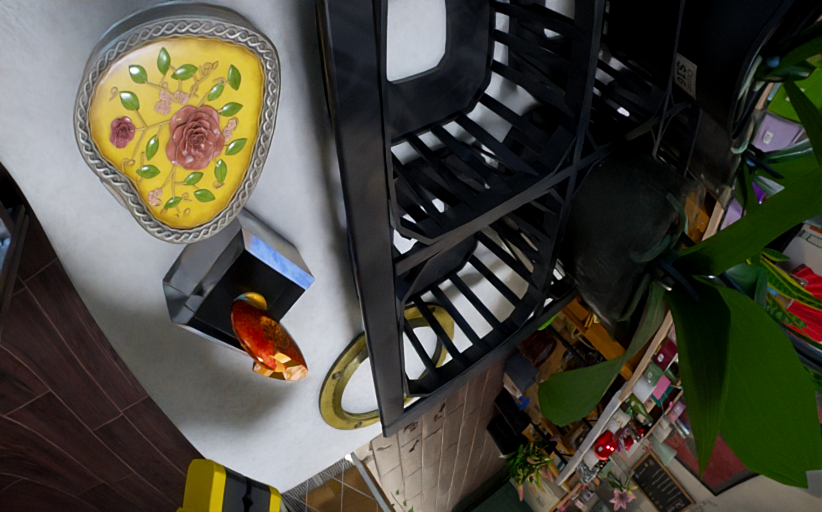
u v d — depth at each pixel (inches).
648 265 9.23
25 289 28.43
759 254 9.61
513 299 11.27
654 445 103.46
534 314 11.24
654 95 9.38
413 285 7.16
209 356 8.80
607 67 10.25
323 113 7.33
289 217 8.15
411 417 10.03
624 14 9.74
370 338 7.28
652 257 8.26
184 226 5.54
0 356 29.51
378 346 7.50
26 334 30.30
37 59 3.84
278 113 6.83
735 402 6.20
